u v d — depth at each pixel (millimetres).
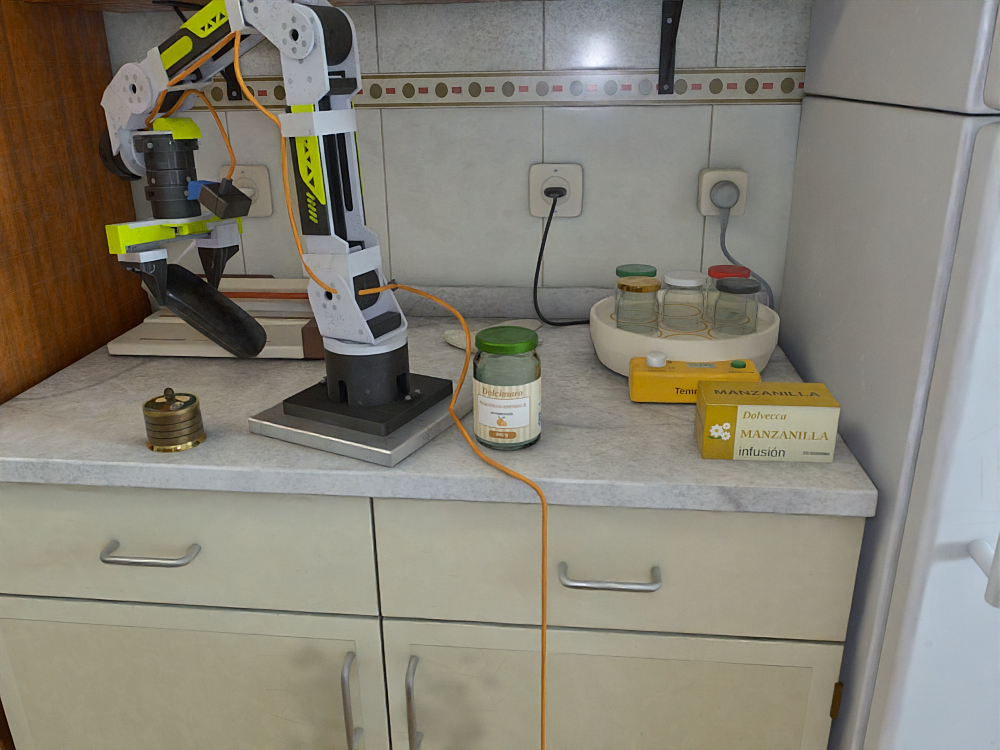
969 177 634
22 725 1028
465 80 1225
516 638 896
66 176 1158
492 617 890
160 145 938
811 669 868
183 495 879
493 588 876
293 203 1321
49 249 1125
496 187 1276
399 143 1269
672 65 1181
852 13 926
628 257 1292
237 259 1365
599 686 906
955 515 692
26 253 1079
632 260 1293
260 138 1290
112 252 928
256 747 995
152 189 955
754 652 869
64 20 1144
